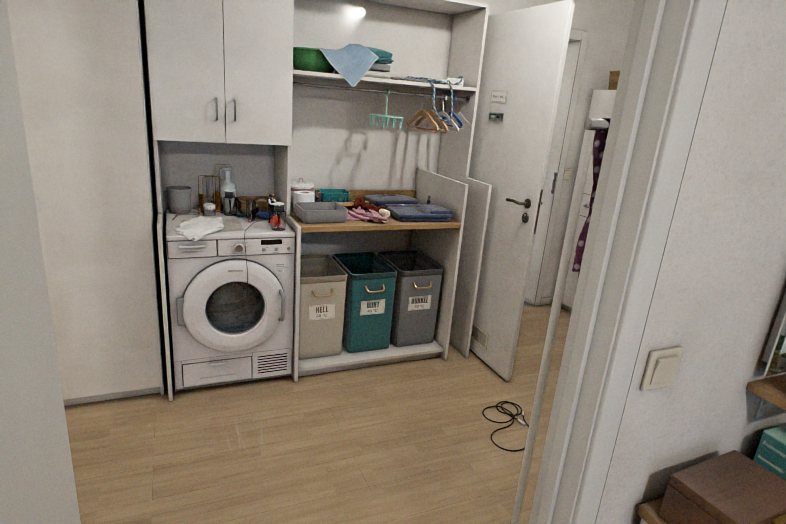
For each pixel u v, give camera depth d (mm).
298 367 2799
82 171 2109
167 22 2227
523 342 3477
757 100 824
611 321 890
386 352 3044
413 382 2871
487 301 3077
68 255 2186
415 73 3150
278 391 2681
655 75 785
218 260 2439
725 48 761
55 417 517
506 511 2006
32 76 1946
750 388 1083
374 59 2702
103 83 2041
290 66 2481
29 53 1921
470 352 3275
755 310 1013
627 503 1053
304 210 2563
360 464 2197
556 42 2419
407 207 2971
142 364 2459
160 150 2731
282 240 2524
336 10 2856
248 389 2677
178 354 2508
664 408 996
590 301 917
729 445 1143
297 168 3049
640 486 1052
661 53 773
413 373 2966
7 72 425
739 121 823
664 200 813
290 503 1959
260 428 2377
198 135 2417
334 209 2826
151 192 2434
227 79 2390
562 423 1003
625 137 828
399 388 2800
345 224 2635
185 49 2285
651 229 825
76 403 2442
